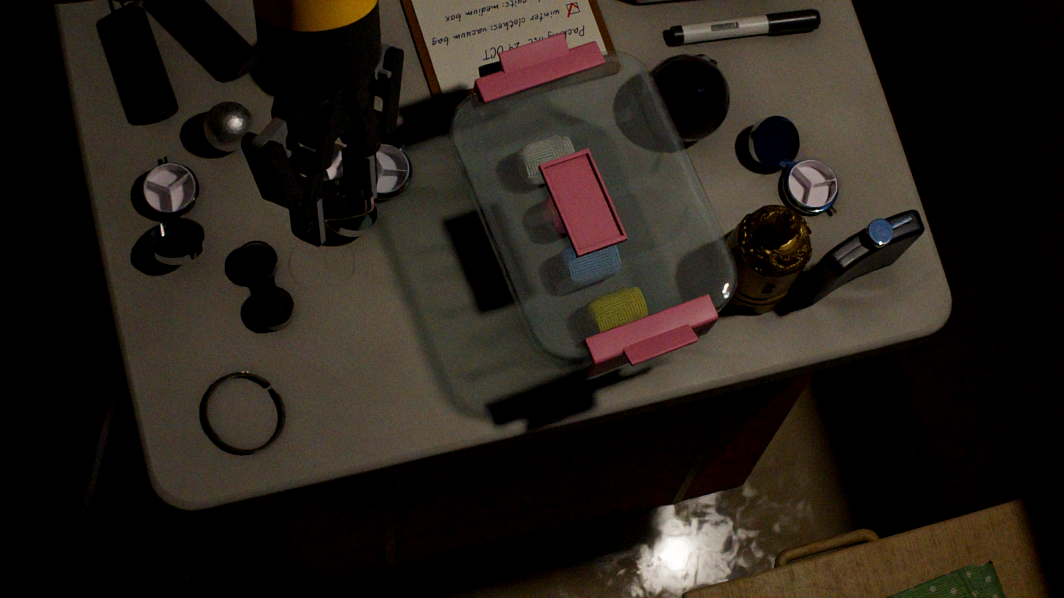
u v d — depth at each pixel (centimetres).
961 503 212.1
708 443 199.4
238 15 153.9
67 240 223.8
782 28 157.5
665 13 158.1
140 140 150.0
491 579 218.3
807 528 224.0
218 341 146.1
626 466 199.6
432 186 151.5
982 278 191.3
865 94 158.1
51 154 226.6
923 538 176.6
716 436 198.2
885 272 153.8
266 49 106.3
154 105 147.8
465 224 151.0
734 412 190.9
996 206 183.4
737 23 156.6
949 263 199.5
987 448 200.4
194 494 142.6
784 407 194.7
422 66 154.3
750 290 147.1
